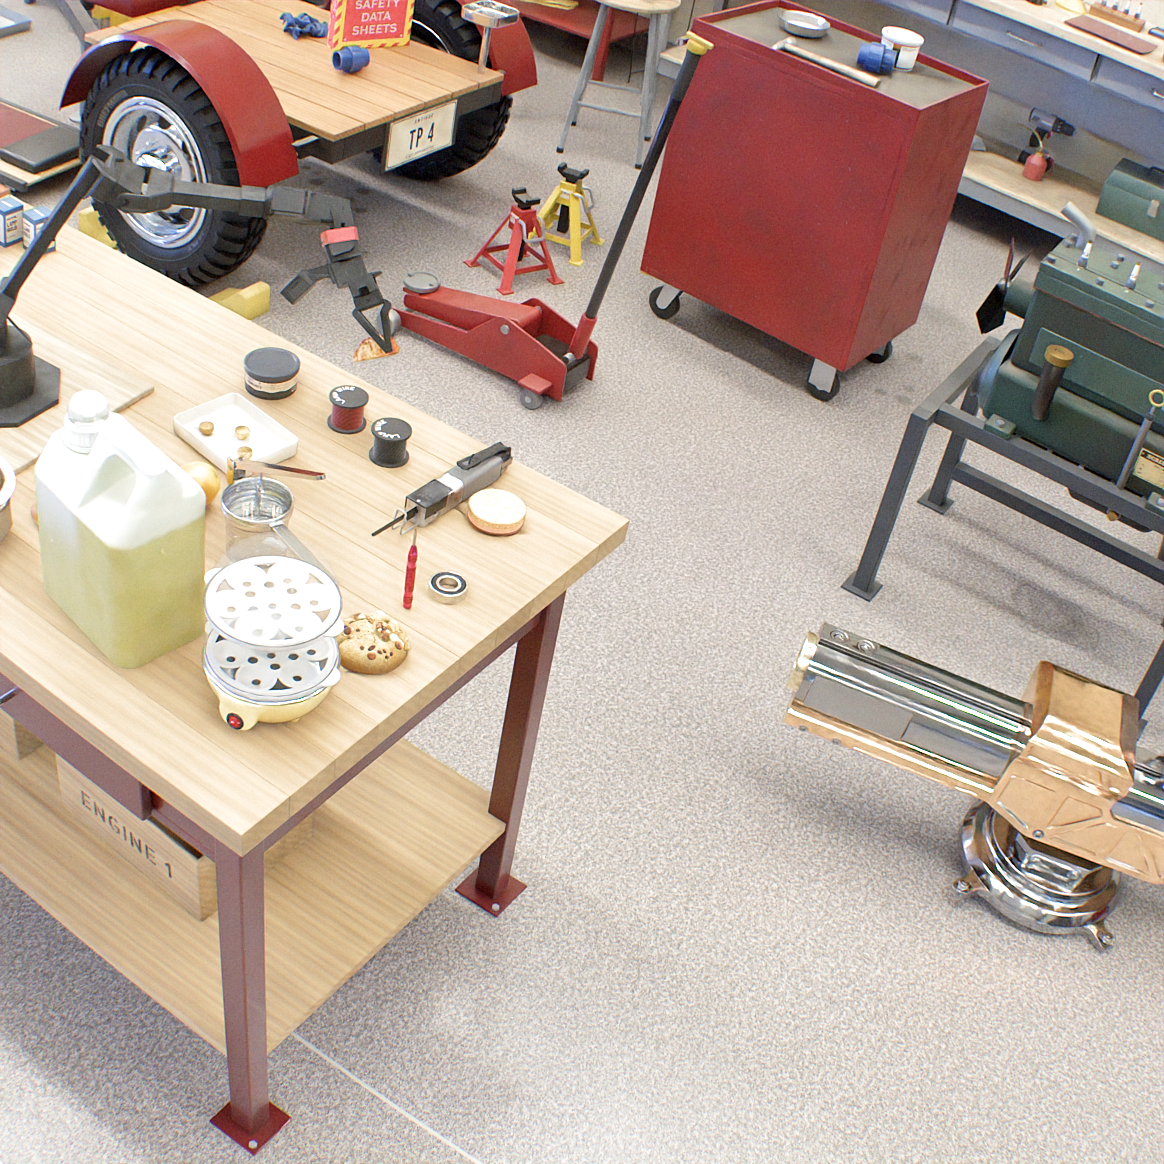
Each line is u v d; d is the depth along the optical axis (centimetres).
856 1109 235.9
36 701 179.6
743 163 395.2
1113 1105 242.6
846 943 265.6
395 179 489.2
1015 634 349.0
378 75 421.3
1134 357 304.2
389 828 241.4
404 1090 225.0
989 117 563.5
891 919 271.9
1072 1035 254.7
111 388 216.1
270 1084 220.8
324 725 171.5
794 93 376.6
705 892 270.4
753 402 412.4
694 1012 247.8
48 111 495.2
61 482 166.6
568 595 332.4
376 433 211.8
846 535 369.4
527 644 223.6
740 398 412.9
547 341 397.9
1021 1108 240.0
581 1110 227.9
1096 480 314.3
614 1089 232.3
